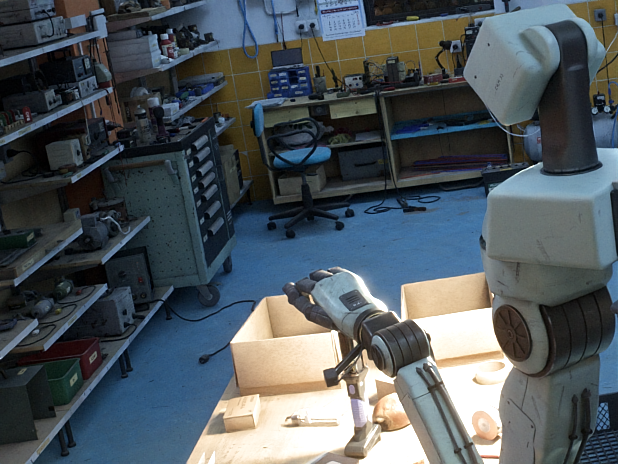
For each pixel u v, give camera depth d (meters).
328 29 8.594
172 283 6.298
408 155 8.758
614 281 5.894
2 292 5.303
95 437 4.827
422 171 8.522
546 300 1.226
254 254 7.355
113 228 5.756
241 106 8.723
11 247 4.835
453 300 3.141
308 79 8.514
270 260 7.164
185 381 5.323
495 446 2.408
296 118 8.179
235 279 6.856
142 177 6.178
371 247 7.146
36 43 5.300
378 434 2.493
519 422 1.342
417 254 6.858
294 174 8.537
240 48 8.626
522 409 1.332
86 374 5.003
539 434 1.314
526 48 1.186
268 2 8.560
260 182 8.855
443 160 8.563
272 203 8.732
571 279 1.227
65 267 5.410
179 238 6.255
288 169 7.751
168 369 5.508
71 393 4.797
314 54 8.641
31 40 5.298
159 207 6.249
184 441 4.666
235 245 7.018
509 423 1.365
